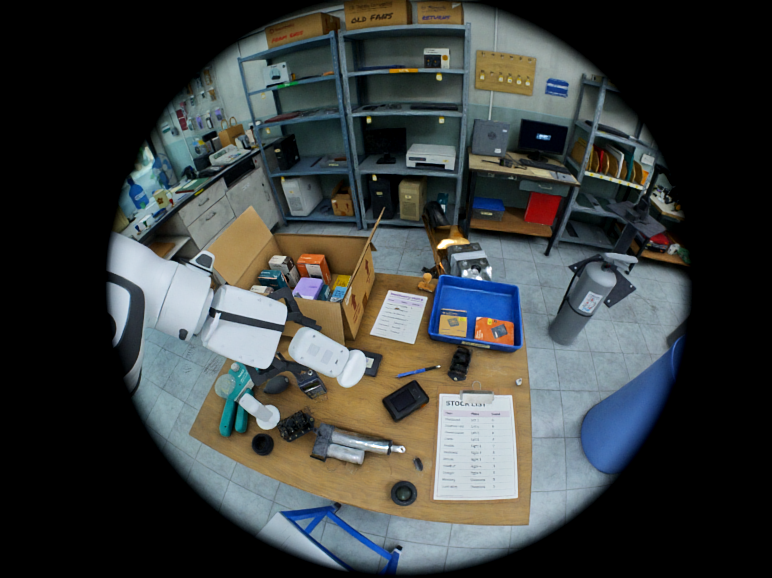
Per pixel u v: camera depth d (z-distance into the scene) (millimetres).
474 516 450
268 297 348
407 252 2294
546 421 1217
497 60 1563
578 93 1563
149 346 1608
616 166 1613
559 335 1527
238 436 589
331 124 2244
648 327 1556
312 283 881
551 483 971
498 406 642
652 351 1404
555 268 2083
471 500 477
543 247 2294
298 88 1995
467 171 2368
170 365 1501
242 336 300
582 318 1337
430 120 2079
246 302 308
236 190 1947
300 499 988
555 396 1313
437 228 1759
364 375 735
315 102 2091
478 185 2448
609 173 1728
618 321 1635
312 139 2385
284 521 494
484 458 547
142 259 199
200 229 1638
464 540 835
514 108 1832
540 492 950
